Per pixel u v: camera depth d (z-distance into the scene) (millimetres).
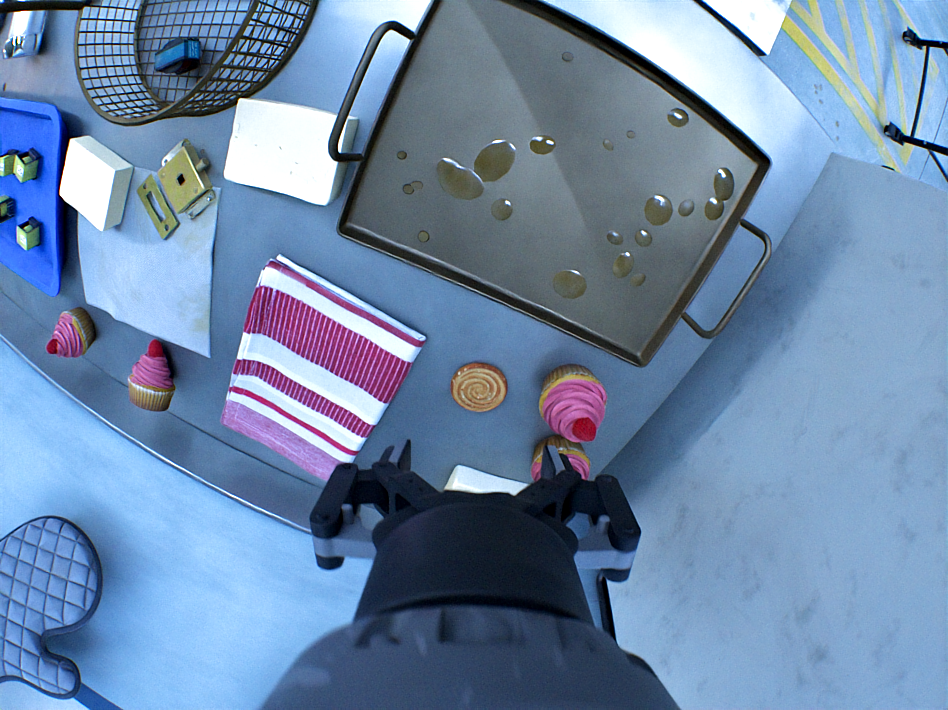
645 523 534
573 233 324
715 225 312
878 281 295
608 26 236
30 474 273
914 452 206
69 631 174
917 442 206
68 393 357
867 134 827
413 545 109
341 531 154
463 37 245
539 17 234
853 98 774
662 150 283
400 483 177
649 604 444
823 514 283
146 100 250
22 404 317
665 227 317
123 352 401
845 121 826
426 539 110
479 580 89
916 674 97
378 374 386
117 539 313
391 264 345
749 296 509
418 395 416
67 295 356
